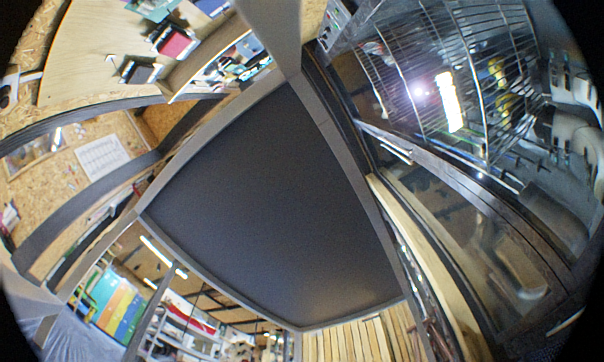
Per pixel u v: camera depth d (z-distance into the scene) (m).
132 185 1.575
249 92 0.389
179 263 1.965
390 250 0.621
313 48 1.469
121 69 0.321
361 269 0.728
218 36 0.528
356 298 0.856
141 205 0.547
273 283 0.778
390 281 0.789
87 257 0.293
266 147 0.490
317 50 1.289
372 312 0.895
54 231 0.456
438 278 0.752
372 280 0.774
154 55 0.401
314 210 0.582
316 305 0.884
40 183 0.477
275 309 0.917
